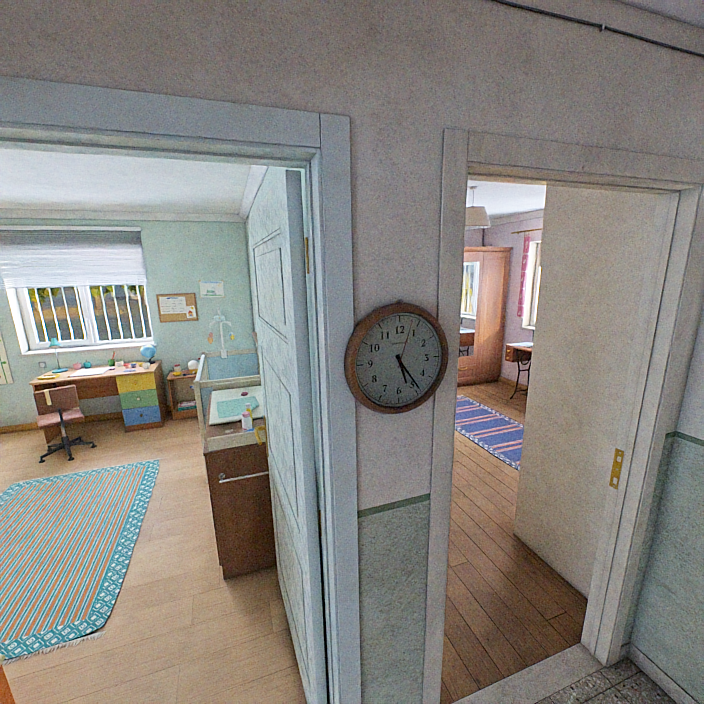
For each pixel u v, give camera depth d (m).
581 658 1.669
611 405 1.738
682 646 1.452
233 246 4.660
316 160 0.749
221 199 3.616
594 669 1.621
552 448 2.095
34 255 3.975
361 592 1.049
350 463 0.930
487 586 2.066
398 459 0.987
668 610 1.490
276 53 0.682
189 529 2.587
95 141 0.649
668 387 1.311
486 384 5.671
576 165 0.959
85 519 2.704
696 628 1.399
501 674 1.614
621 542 1.503
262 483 2.094
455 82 0.809
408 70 0.769
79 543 2.459
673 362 1.288
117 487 3.108
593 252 1.748
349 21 0.711
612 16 0.905
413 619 1.147
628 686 1.552
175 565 2.267
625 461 1.449
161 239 4.376
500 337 5.586
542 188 3.441
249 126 0.688
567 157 0.944
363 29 0.723
